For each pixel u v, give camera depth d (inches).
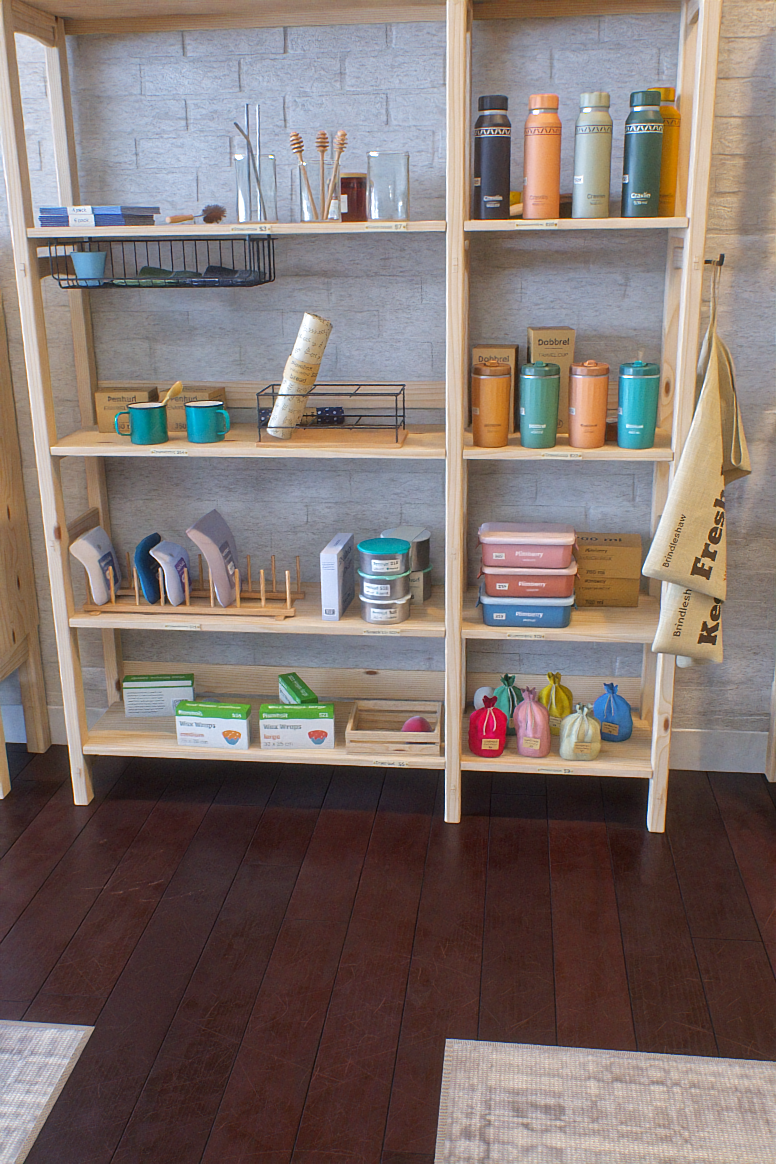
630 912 83.99
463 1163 61.63
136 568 94.49
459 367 84.73
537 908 84.66
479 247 93.64
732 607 100.43
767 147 88.67
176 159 94.35
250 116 92.61
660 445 87.27
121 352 99.99
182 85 92.51
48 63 91.14
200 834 95.69
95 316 99.37
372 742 98.26
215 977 77.49
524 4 87.29
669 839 93.75
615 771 93.41
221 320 98.05
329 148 92.64
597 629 90.85
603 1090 66.65
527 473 99.02
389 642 105.44
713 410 83.36
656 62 87.81
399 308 96.00
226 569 95.17
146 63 92.40
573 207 81.68
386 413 98.83
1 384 99.59
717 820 96.58
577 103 89.34
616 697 97.43
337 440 89.24
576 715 94.43
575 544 90.23
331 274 95.80
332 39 90.08
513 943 80.61
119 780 105.23
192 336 98.88
